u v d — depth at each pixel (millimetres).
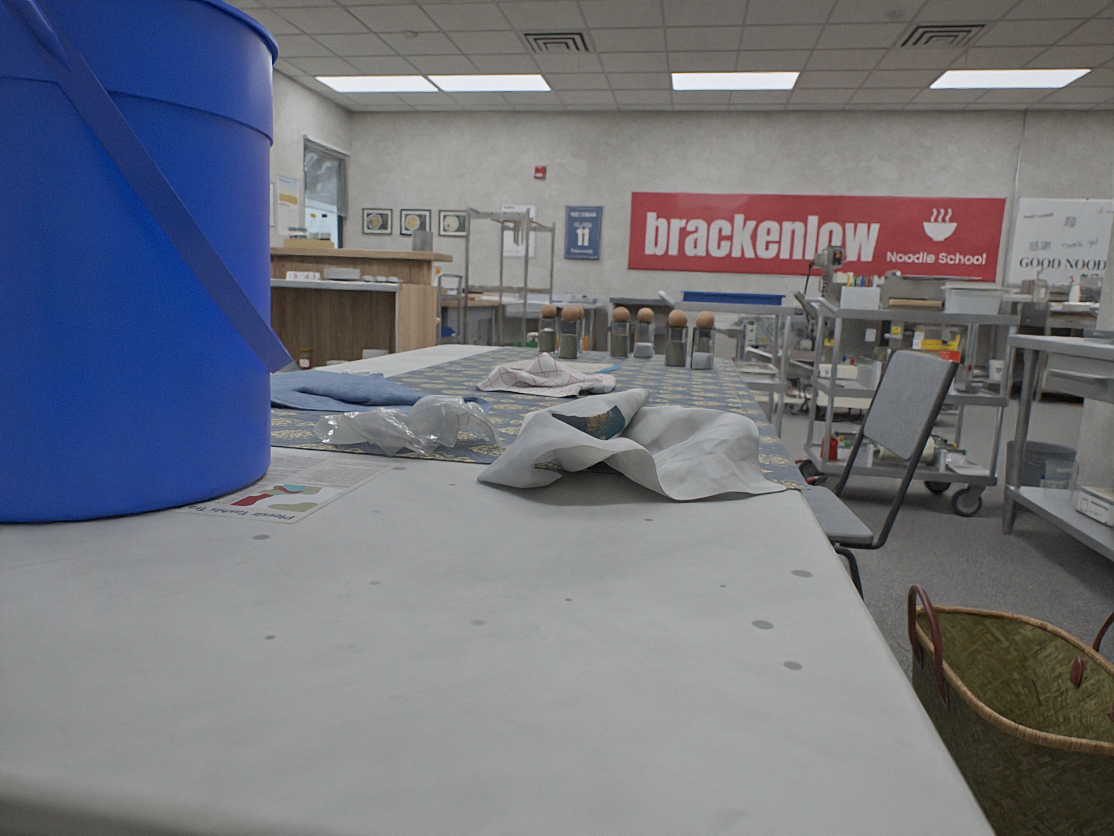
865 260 8511
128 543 429
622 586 395
